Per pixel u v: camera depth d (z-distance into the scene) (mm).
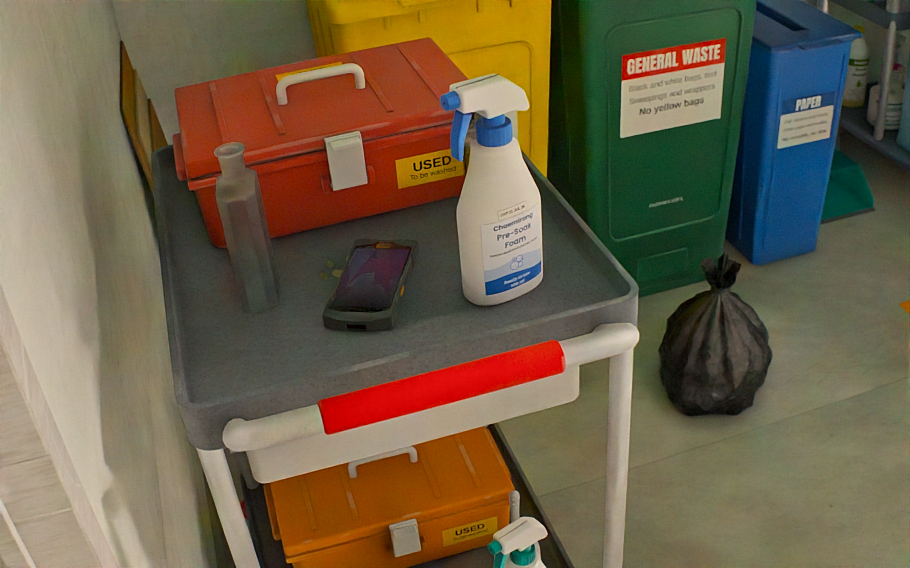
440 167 1186
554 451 2060
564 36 2118
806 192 2460
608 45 2035
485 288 1009
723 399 2031
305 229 1181
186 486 1540
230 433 825
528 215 987
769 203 2437
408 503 1485
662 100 2153
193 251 1170
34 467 647
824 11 2537
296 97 1212
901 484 1874
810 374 2182
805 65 2233
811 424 2048
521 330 947
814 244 2576
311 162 1126
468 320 1008
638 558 1800
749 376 2019
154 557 1028
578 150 2238
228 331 1027
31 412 624
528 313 1009
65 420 760
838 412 2069
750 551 1783
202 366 981
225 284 1103
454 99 898
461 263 1015
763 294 2453
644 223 2340
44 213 873
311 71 1190
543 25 1965
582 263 1077
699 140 2249
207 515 1765
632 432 2085
